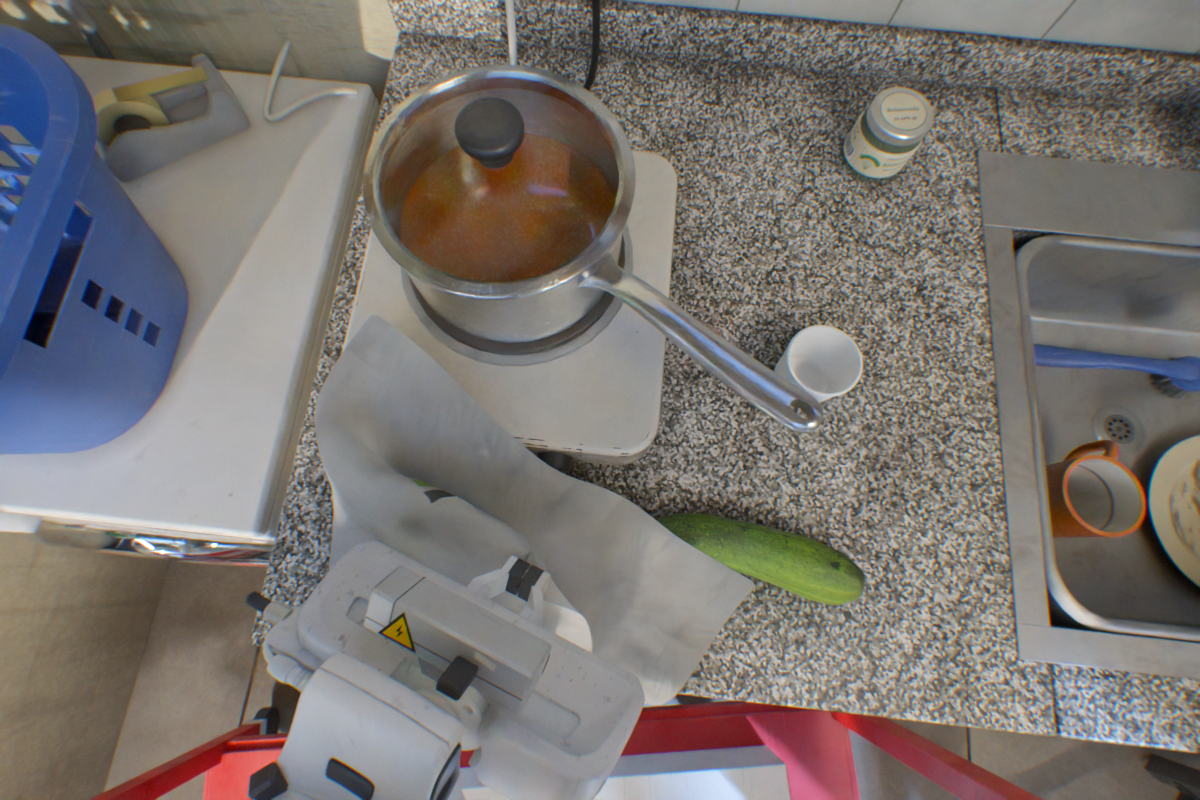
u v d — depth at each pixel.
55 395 0.438
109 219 0.459
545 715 0.306
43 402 0.431
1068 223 0.573
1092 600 0.629
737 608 0.477
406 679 0.306
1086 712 0.459
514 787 0.297
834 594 0.442
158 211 0.625
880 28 0.575
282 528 0.490
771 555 0.447
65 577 1.074
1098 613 0.624
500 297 0.359
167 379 0.575
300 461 0.505
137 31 0.688
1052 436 0.677
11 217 0.592
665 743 1.059
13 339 0.365
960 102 0.613
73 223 0.590
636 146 0.594
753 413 0.521
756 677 0.463
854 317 0.547
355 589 0.338
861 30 0.574
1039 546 0.491
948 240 0.569
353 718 0.219
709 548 0.452
